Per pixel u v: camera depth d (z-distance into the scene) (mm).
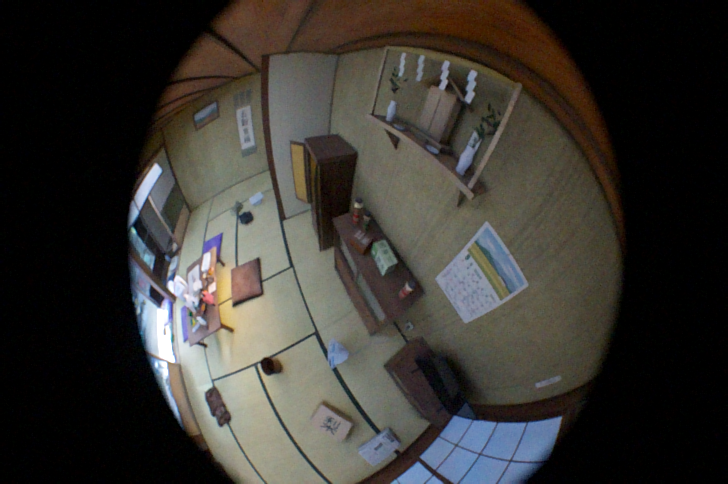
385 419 1003
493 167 460
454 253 783
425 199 847
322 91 1176
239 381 704
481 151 480
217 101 765
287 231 1983
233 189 2082
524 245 420
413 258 1102
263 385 836
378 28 324
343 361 1305
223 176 1806
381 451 709
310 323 1430
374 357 1409
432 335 1162
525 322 436
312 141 1244
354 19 250
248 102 1346
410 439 858
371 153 1117
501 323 577
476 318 734
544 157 239
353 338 1477
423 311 1181
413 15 170
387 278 1096
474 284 706
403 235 1120
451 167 481
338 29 347
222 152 1502
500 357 585
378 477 476
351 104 1094
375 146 1049
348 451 685
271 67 616
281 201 1831
